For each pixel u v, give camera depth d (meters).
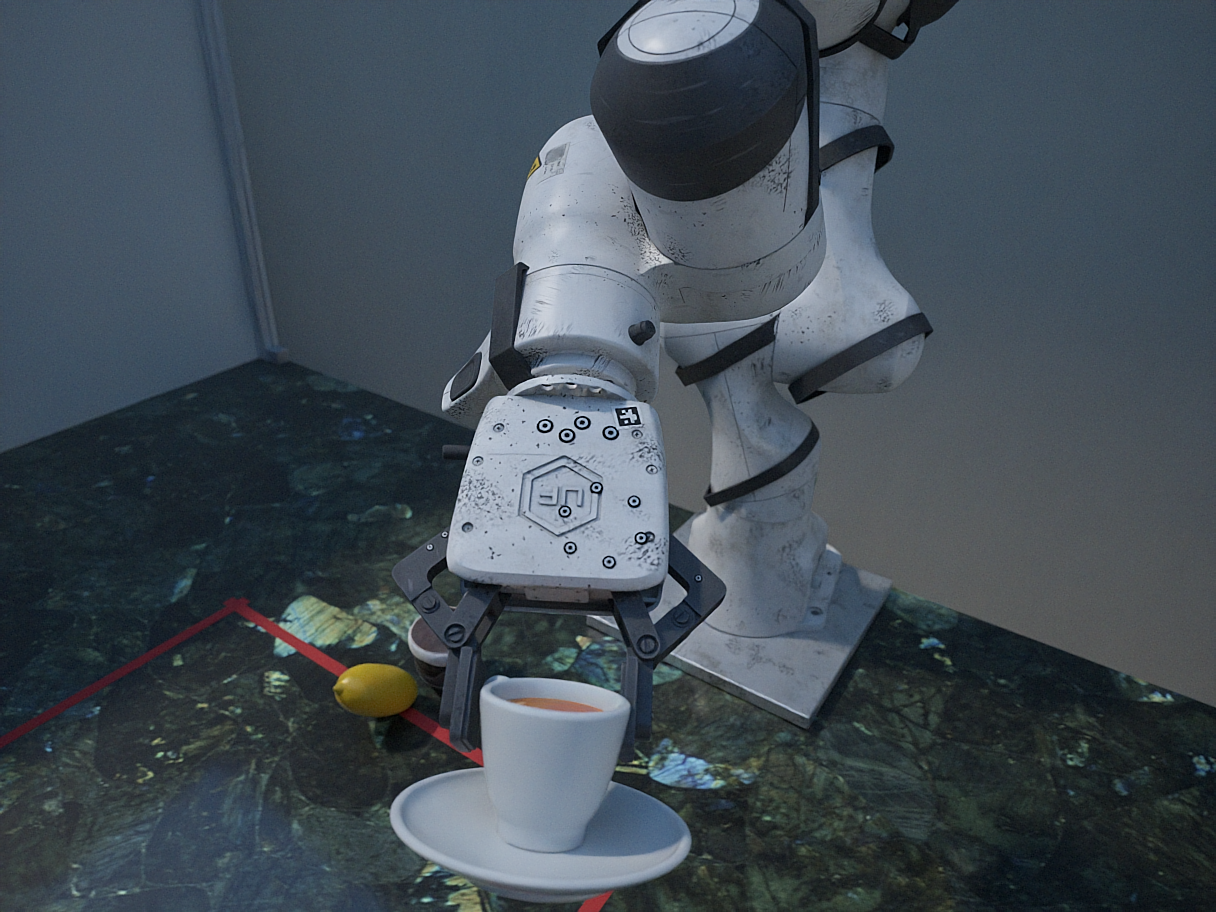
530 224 0.455
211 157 1.377
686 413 2.033
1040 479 1.596
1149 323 1.383
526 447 0.390
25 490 1.147
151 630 0.905
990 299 1.519
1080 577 1.625
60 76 1.152
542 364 0.414
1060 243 1.414
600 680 0.859
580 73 1.826
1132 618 1.596
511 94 1.955
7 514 1.093
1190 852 0.690
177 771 0.742
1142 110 1.271
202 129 1.349
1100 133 1.316
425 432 1.329
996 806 0.731
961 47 1.382
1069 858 0.685
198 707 0.810
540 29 1.839
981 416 1.615
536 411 0.401
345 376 2.808
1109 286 1.396
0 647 0.872
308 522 1.098
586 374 0.414
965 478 1.684
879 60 0.721
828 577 0.978
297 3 2.242
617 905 0.644
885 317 0.719
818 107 0.392
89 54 1.174
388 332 2.579
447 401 0.474
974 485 1.679
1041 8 1.294
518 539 0.368
